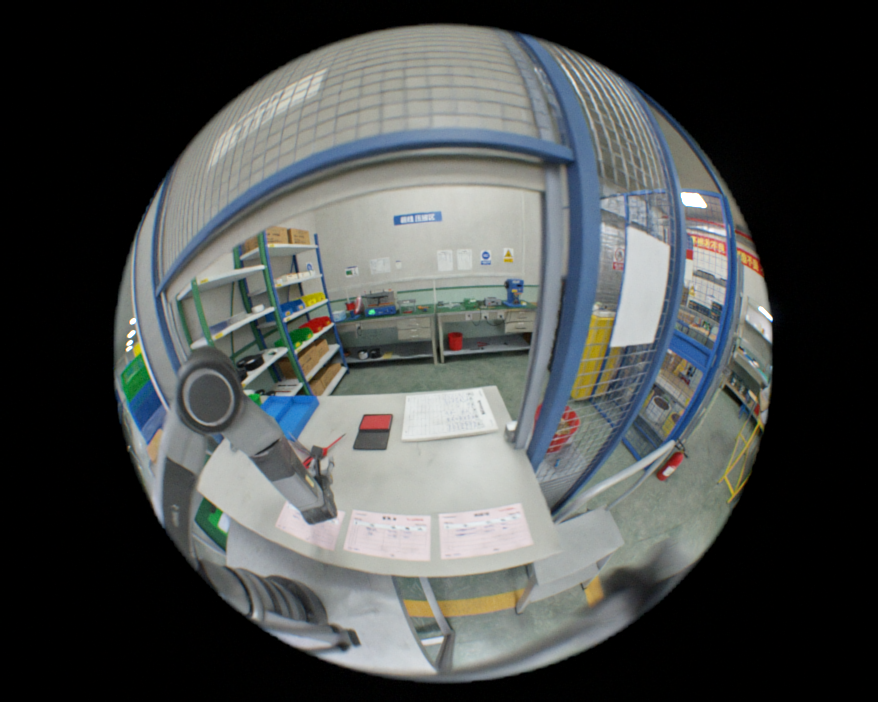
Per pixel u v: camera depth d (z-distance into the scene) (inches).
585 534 17.60
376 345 123.35
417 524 12.81
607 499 33.00
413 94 5.20
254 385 51.09
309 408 24.87
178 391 2.52
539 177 8.39
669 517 16.99
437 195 86.20
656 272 9.01
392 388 89.90
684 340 25.64
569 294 10.81
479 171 8.38
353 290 107.91
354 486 15.98
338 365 97.78
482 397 27.19
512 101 5.40
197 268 8.14
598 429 55.62
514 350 117.16
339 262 99.42
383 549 10.57
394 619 5.87
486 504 14.18
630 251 8.52
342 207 84.63
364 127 6.35
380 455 19.66
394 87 4.64
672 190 5.35
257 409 6.22
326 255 96.56
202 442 3.33
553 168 7.72
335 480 16.35
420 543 11.25
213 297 32.79
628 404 17.20
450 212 91.04
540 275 11.95
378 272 104.18
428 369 103.72
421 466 18.38
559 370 12.86
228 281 35.47
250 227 8.20
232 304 40.83
